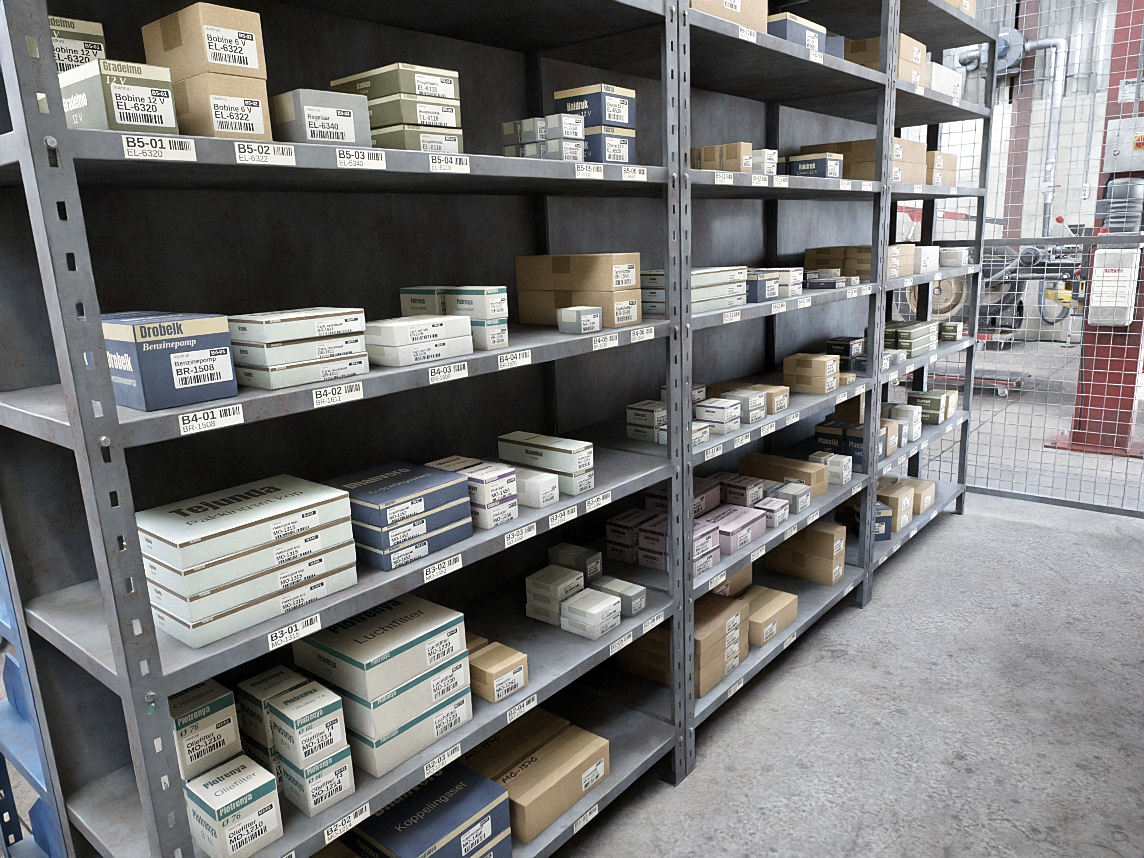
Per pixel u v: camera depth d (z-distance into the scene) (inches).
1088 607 106.58
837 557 103.95
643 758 71.29
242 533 40.78
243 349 42.03
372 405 62.93
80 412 33.34
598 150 58.88
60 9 44.18
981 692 88.35
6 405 40.02
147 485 50.70
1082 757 77.07
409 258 63.95
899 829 68.84
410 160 44.56
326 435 60.11
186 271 50.96
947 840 67.40
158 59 39.68
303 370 42.29
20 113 30.83
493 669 56.89
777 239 110.49
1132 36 159.97
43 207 31.49
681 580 71.76
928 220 137.54
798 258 116.03
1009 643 98.33
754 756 79.15
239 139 37.23
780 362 115.61
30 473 45.73
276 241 55.30
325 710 46.11
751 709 86.93
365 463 63.08
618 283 62.22
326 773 46.65
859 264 105.68
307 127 41.07
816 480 97.31
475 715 55.66
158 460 51.03
